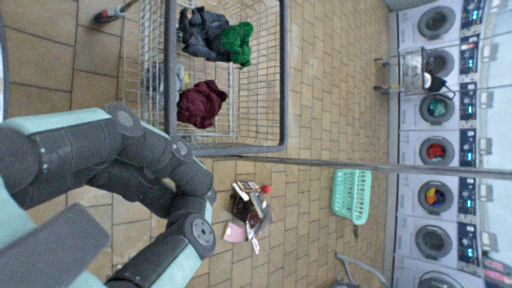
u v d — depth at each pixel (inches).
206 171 7.32
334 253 121.25
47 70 43.10
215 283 70.21
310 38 104.68
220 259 71.48
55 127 4.06
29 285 2.05
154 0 57.10
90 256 2.48
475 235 146.77
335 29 120.74
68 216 2.53
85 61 47.38
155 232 57.88
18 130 3.68
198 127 44.76
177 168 6.81
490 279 147.41
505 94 187.26
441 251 154.57
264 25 84.25
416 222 166.51
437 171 23.13
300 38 99.44
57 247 2.29
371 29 156.09
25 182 3.60
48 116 4.18
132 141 5.79
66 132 4.18
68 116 4.48
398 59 179.98
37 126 3.84
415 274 164.65
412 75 143.68
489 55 153.21
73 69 45.94
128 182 6.71
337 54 122.13
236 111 75.47
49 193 4.87
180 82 41.49
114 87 51.44
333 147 119.71
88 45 47.66
